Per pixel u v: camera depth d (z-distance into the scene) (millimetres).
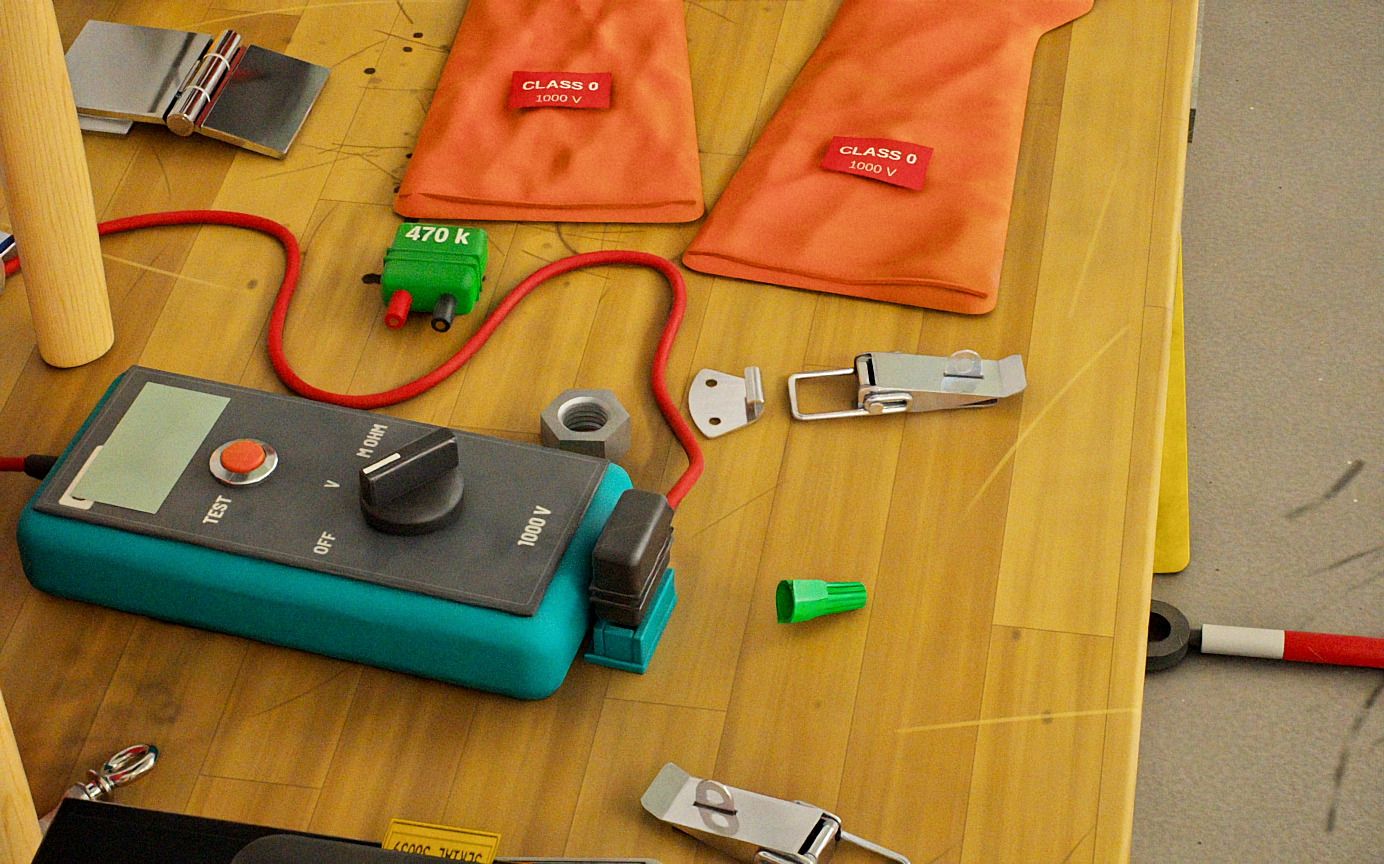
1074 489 1168
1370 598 2351
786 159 1311
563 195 1299
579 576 1085
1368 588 2359
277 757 1069
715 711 1083
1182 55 1386
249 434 1134
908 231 1280
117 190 1319
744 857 1028
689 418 1202
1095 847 1033
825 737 1073
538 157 1321
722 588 1130
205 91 1345
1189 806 2194
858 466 1179
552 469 1117
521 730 1077
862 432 1194
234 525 1096
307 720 1082
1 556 1148
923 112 1336
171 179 1325
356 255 1283
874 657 1102
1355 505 2430
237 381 1222
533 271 1273
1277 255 2673
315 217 1303
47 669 1103
